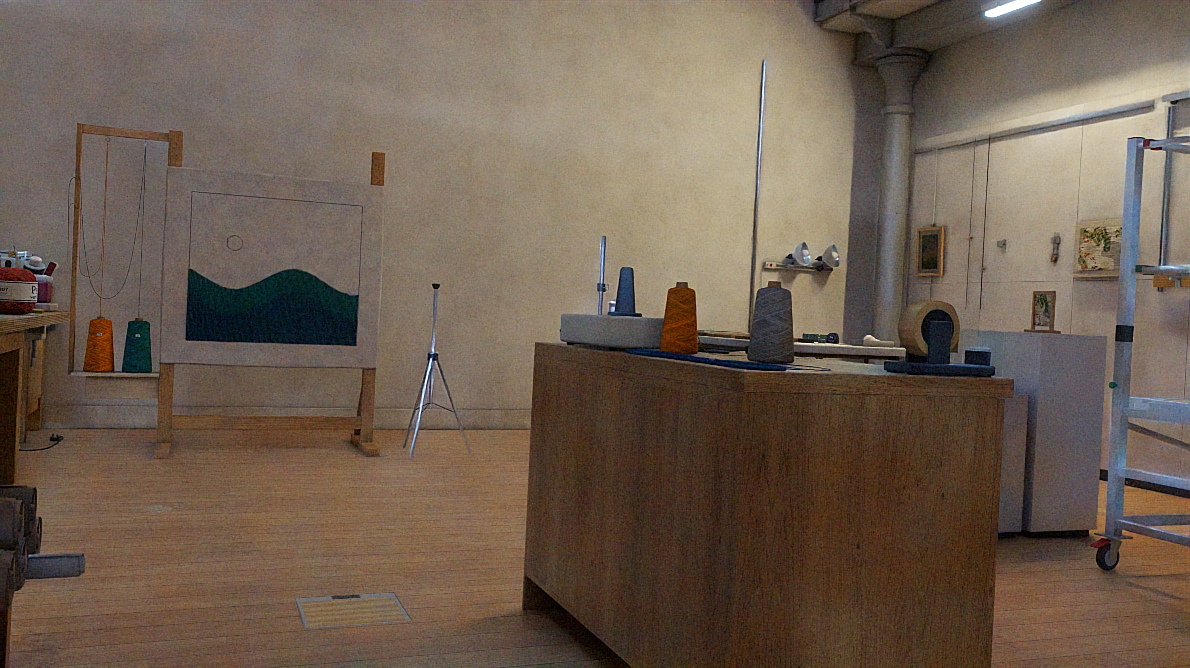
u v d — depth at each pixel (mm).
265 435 6305
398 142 6881
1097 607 3226
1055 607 3199
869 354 5625
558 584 2614
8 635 1625
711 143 7748
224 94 6472
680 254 7684
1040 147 6654
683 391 1983
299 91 6637
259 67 6543
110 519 3790
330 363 5783
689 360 2055
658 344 2506
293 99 6625
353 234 5805
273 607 2798
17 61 6054
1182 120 5706
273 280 5654
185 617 2680
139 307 6334
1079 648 2791
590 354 2464
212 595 2886
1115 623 3056
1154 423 5791
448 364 7058
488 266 7139
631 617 2175
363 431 5871
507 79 7145
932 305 1971
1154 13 6022
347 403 6816
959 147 7363
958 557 1950
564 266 7347
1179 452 5641
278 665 2359
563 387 2638
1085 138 6320
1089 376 4338
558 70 7280
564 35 7288
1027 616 3079
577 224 7372
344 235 5787
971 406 1949
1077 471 4331
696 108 7692
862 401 1858
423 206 6958
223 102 6472
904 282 8030
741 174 7852
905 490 1900
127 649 2423
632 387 2217
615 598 2261
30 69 6079
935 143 7606
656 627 2057
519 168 7198
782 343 2133
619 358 2293
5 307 1597
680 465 1983
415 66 6907
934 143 7617
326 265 5757
